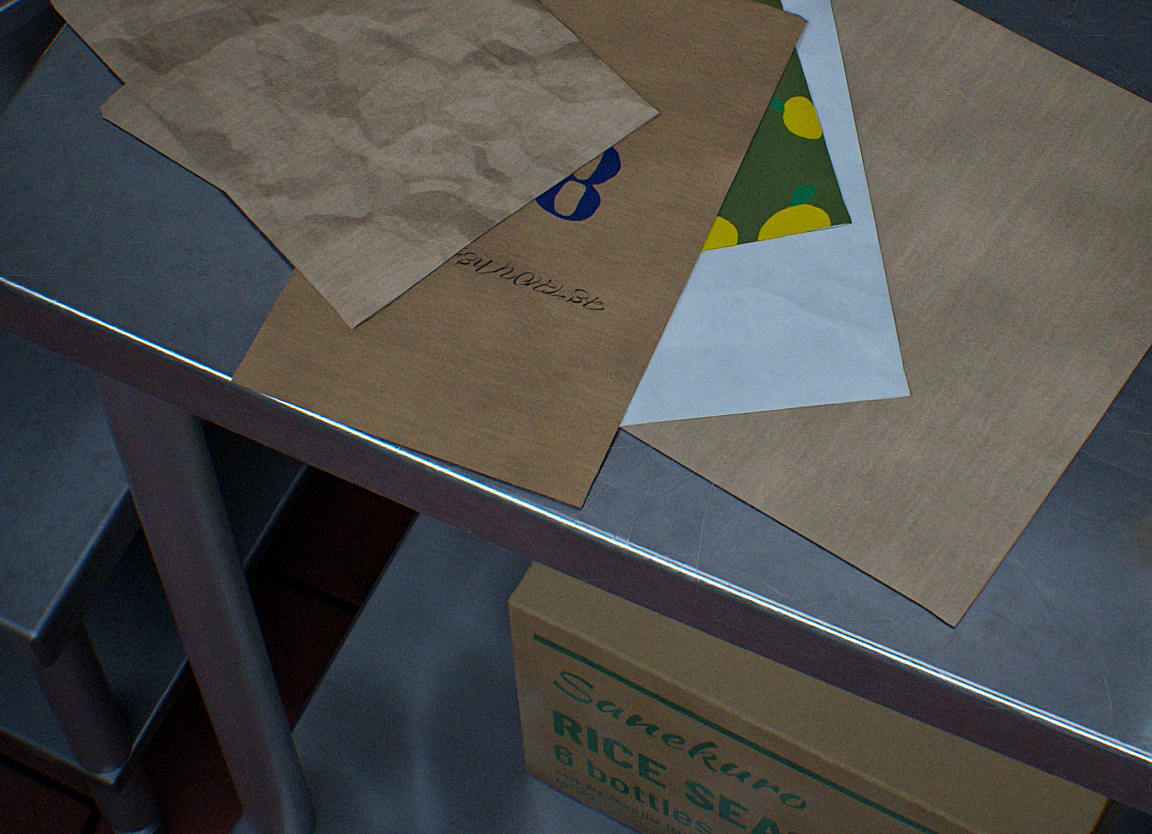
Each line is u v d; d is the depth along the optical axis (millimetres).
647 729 1403
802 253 991
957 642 911
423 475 946
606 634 1353
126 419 1108
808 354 968
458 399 954
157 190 1001
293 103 1021
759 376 963
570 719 1447
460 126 1013
